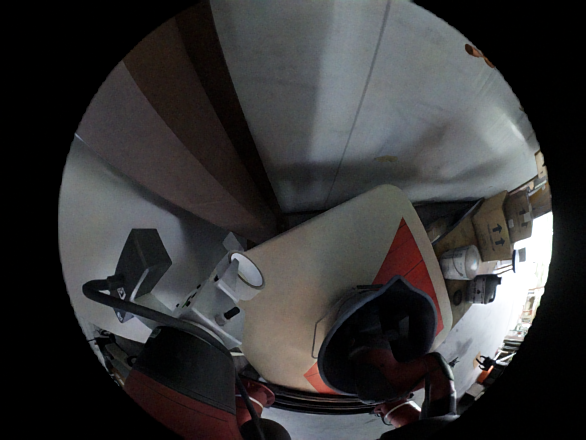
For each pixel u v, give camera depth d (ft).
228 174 1.433
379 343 0.843
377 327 1.022
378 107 1.249
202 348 0.225
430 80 0.704
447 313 1.586
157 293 1.347
